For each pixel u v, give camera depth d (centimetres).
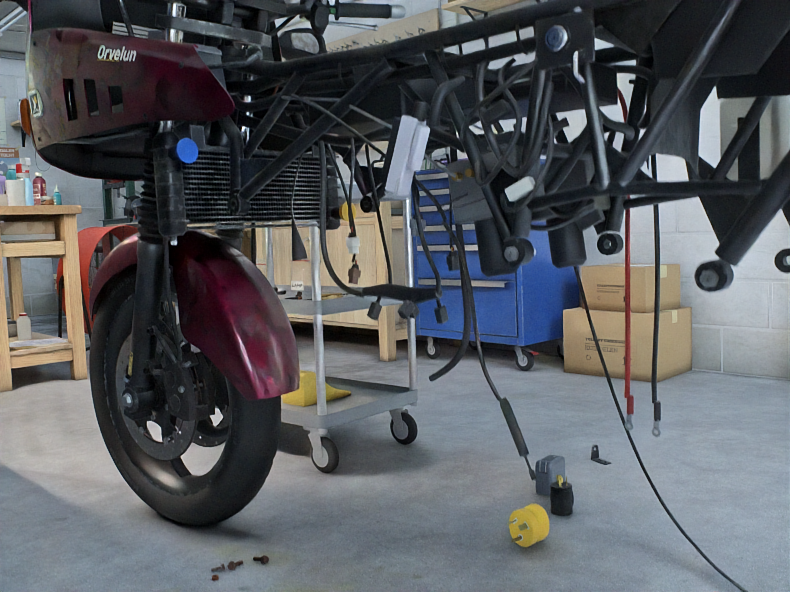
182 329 160.7
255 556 159.4
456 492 193.9
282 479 209.5
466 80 117.3
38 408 310.3
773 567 144.0
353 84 117.0
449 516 177.8
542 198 95.3
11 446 252.7
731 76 103.2
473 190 104.3
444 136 108.2
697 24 85.2
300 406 229.7
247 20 156.3
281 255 451.3
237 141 134.2
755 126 106.9
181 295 160.8
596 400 288.4
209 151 144.1
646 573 144.4
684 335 331.8
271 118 129.9
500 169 100.1
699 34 85.2
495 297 354.3
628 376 125.2
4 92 691.6
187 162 134.7
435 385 328.1
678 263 340.0
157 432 265.3
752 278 316.7
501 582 143.4
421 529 170.7
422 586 143.1
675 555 151.6
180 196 138.0
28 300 712.5
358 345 452.0
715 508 175.4
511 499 187.3
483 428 254.8
